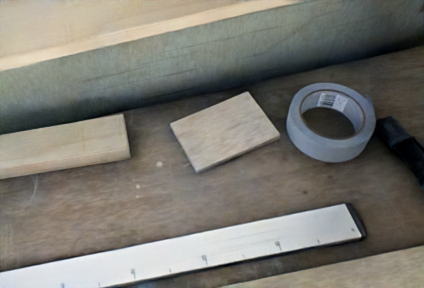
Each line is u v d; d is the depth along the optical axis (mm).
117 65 734
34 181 747
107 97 797
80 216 694
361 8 697
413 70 727
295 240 595
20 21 555
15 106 786
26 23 550
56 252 667
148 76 765
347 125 694
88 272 625
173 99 824
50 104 793
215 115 739
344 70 753
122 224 673
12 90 752
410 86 711
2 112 795
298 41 740
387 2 694
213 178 687
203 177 691
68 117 830
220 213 653
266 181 667
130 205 688
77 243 669
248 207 649
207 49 729
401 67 735
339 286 557
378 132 677
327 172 656
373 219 605
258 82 774
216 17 510
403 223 595
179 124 743
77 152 721
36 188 739
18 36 539
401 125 649
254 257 594
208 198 670
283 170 672
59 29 532
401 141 633
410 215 599
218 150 700
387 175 636
